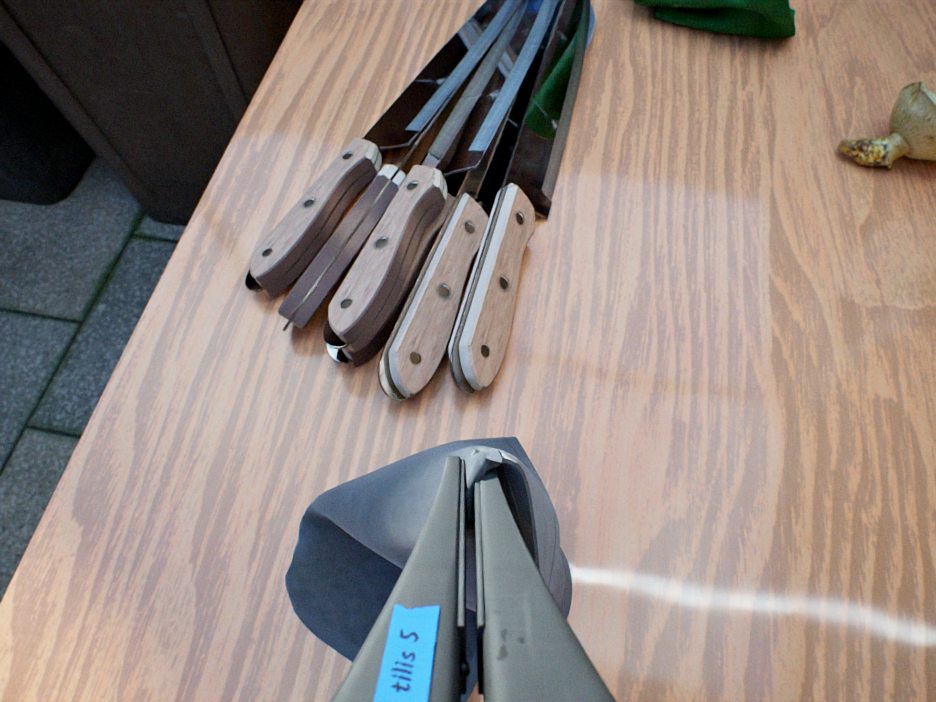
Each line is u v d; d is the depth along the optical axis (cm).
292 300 31.8
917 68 43.9
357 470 30.2
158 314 34.6
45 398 114.7
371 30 46.4
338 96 42.9
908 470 29.8
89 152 142.2
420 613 10.7
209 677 25.9
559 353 33.1
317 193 36.2
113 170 119.5
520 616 10.7
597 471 30.0
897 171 39.1
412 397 32.0
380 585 27.5
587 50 45.0
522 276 35.5
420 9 47.6
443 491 13.9
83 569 28.0
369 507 21.2
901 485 29.4
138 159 114.8
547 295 34.8
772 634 26.4
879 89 42.8
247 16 83.8
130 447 30.8
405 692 9.3
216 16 83.1
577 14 43.0
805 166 39.3
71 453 109.6
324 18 47.2
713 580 27.5
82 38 90.2
